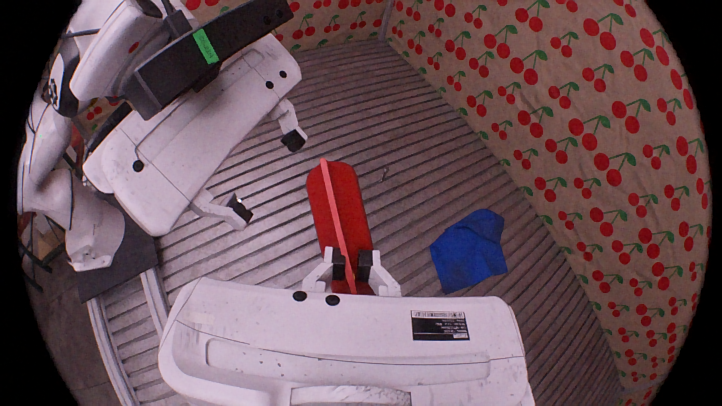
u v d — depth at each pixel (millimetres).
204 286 136
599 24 373
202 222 607
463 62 811
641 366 461
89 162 117
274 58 224
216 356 108
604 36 380
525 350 591
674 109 277
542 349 607
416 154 828
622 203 513
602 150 525
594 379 559
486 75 759
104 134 126
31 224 872
